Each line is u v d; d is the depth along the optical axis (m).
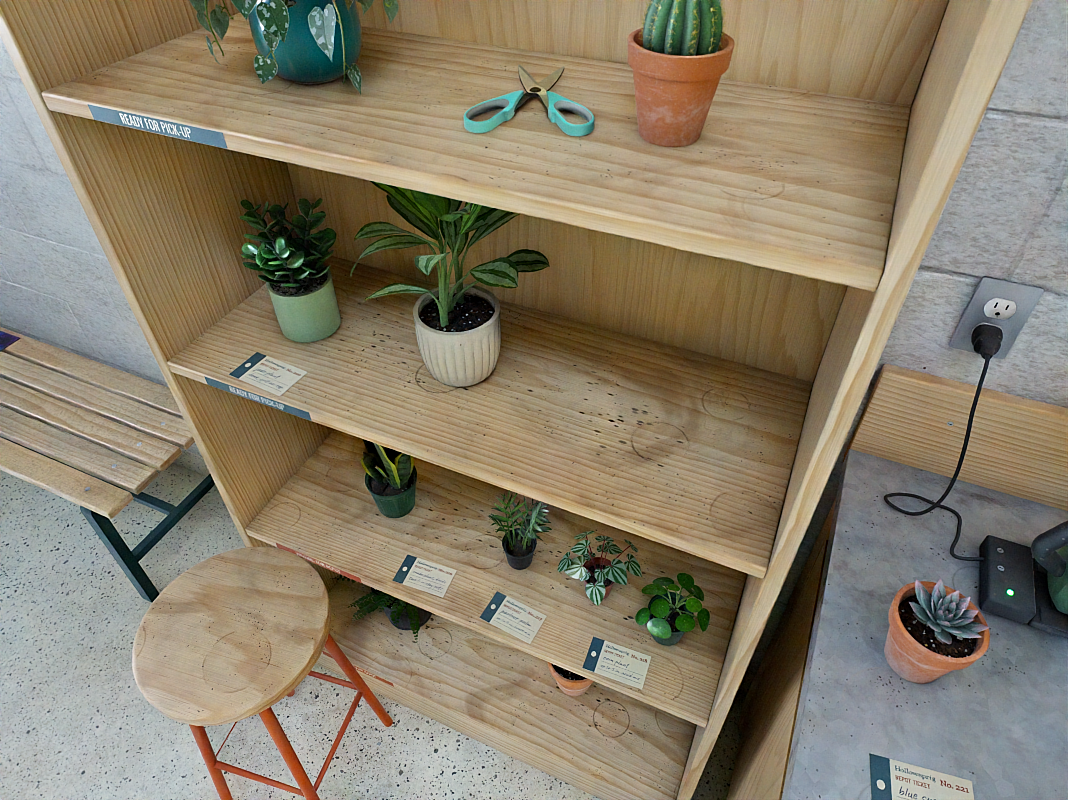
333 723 1.711
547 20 0.915
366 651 1.715
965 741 0.805
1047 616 0.900
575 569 1.263
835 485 1.225
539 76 0.877
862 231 0.608
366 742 1.678
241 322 1.212
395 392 1.083
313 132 0.761
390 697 1.739
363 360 1.138
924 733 0.812
